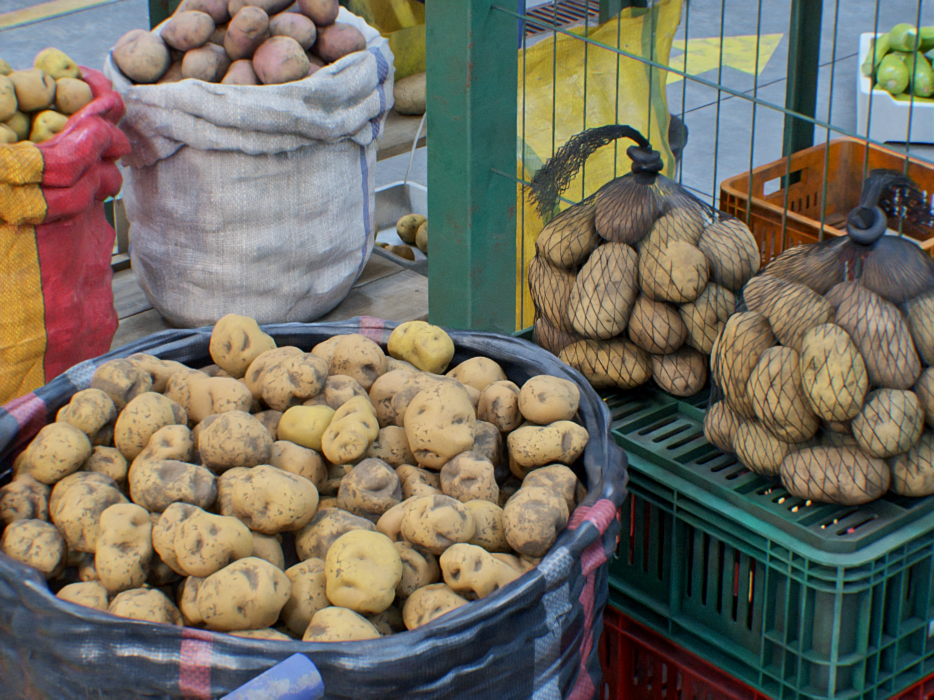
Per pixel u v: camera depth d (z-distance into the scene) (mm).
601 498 1900
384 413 2079
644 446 2194
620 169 3345
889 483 2098
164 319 3214
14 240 2780
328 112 3022
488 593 1817
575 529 1851
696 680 2229
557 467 1988
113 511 1835
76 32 5588
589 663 1973
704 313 2243
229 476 1906
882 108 4917
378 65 3053
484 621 1778
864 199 2087
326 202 3075
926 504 2101
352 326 2213
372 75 3049
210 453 1919
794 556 2062
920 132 4929
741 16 5679
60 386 2088
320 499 1973
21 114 2856
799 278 2157
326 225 3093
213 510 1918
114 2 6222
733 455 2150
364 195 3146
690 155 4901
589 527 1857
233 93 2941
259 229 3047
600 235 2277
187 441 1944
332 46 3078
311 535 1861
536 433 1986
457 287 2900
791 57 4211
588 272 2252
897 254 2121
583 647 1926
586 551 1888
